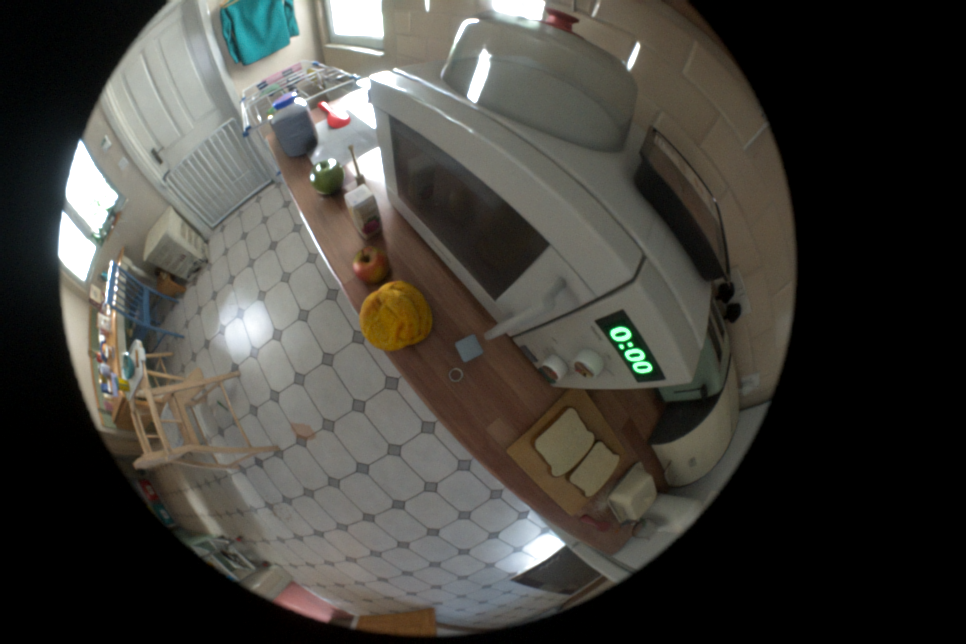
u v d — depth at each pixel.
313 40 0.942
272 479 0.760
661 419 0.241
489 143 0.155
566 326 0.200
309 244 1.454
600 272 0.133
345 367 1.137
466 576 0.436
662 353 0.100
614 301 0.132
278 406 1.000
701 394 0.136
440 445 0.969
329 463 0.882
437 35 0.471
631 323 0.123
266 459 0.824
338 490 0.803
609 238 0.120
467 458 0.933
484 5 0.297
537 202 0.152
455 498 0.814
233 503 0.541
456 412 0.302
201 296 1.248
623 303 0.124
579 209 0.129
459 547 0.615
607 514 0.159
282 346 1.162
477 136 0.160
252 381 1.043
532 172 0.141
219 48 0.499
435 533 0.684
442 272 0.399
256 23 0.523
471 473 0.889
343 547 0.564
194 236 1.302
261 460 0.813
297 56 0.978
